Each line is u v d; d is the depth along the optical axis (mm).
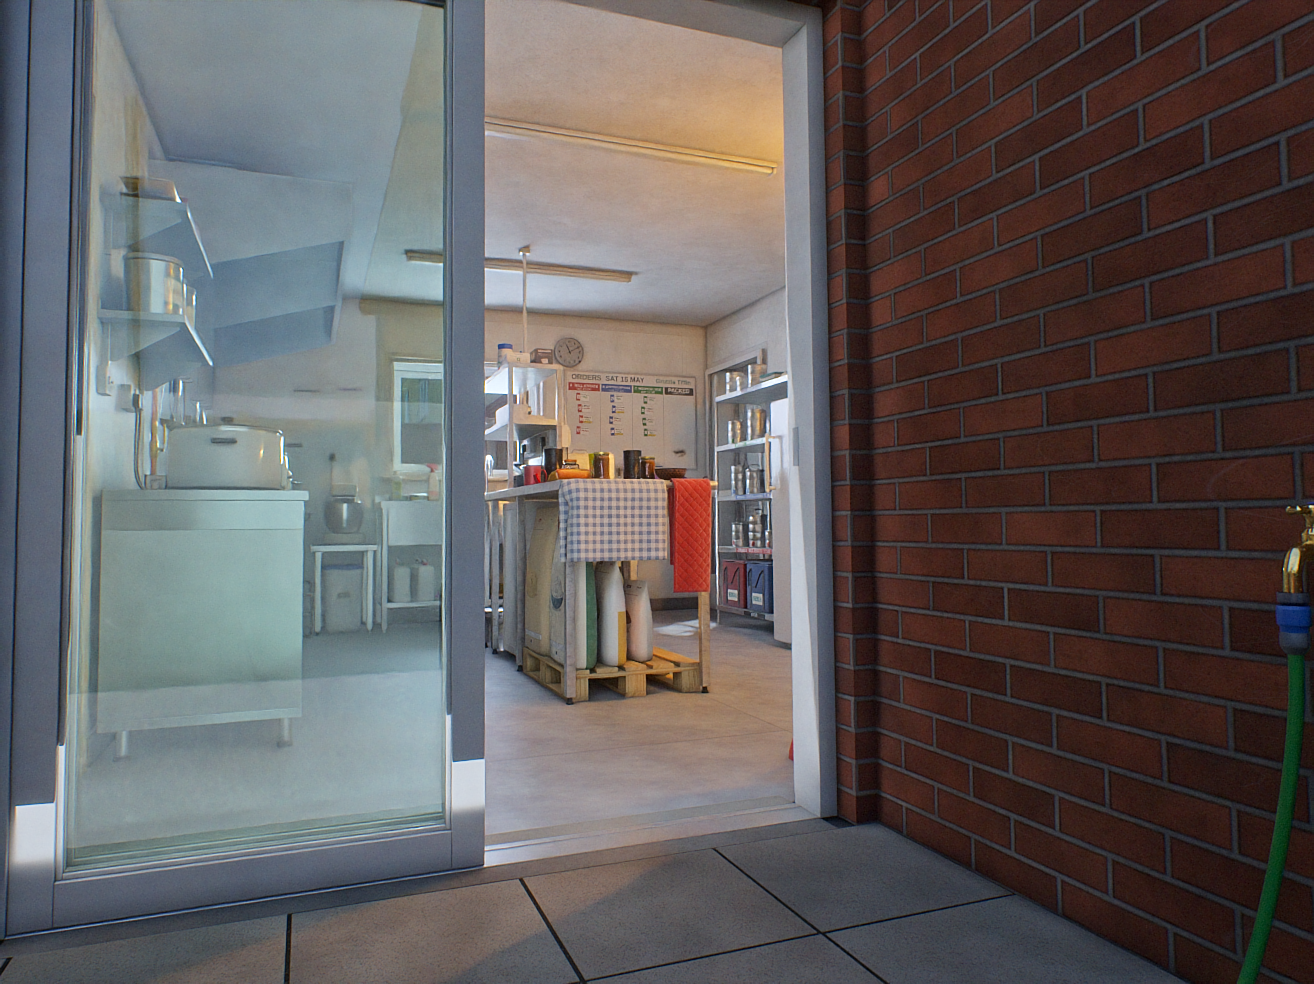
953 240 1904
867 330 2193
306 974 1431
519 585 4405
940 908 1658
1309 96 1229
